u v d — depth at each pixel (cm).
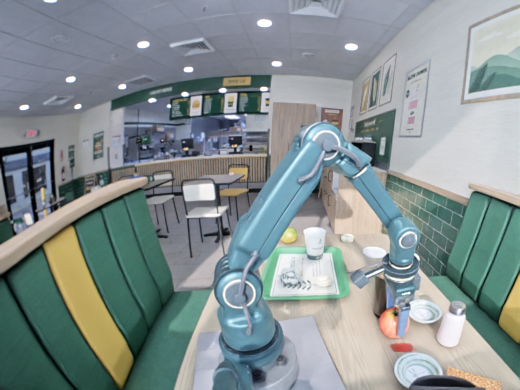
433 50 169.1
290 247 89.6
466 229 132.7
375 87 323.0
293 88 445.6
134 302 59.4
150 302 70.1
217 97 514.8
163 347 63.8
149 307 68.9
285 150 452.3
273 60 330.7
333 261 87.1
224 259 30.0
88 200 36.8
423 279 82.9
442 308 68.1
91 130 250.8
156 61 198.0
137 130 480.0
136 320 58.1
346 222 289.8
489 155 127.5
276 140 437.6
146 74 228.2
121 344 45.7
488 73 117.0
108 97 230.2
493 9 98.6
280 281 70.0
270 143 479.0
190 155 441.2
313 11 178.4
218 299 27.7
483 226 120.6
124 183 60.0
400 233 38.3
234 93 529.7
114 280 49.8
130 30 82.5
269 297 59.5
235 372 21.9
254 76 403.7
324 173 417.1
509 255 103.1
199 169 441.3
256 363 31.4
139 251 67.9
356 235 114.8
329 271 79.8
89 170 288.7
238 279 27.9
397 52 240.6
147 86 291.0
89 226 38.2
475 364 48.7
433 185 185.5
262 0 142.5
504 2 88.9
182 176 431.3
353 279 42.2
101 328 37.6
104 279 44.3
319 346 47.9
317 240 81.6
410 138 223.2
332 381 40.2
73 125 188.8
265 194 28.2
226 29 185.5
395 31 231.3
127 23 67.2
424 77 187.7
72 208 29.1
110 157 321.7
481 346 54.3
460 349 53.1
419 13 181.8
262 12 166.6
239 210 378.4
